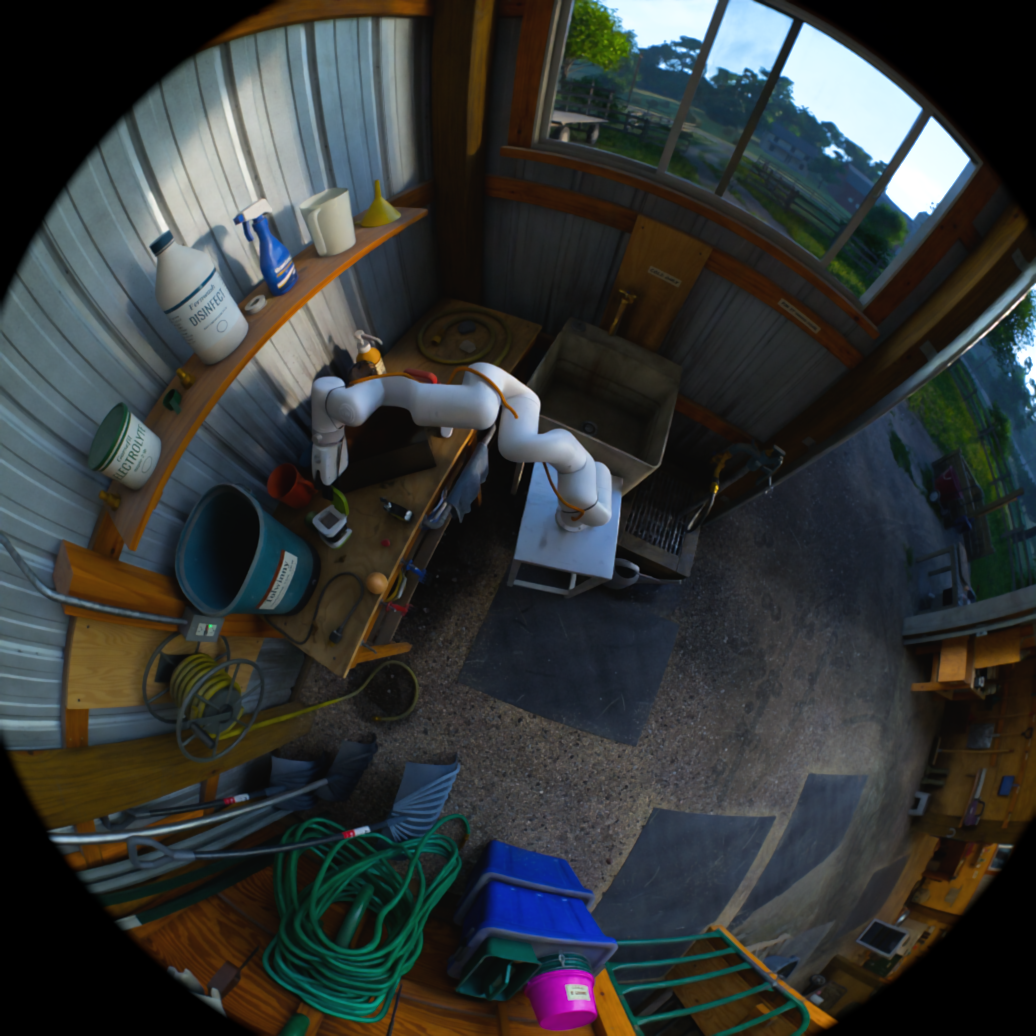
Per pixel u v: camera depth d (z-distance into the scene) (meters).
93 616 0.226
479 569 1.778
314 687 1.448
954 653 1.316
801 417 1.166
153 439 0.321
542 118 0.567
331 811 1.216
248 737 0.828
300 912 0.367
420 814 1.122
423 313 1.301
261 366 0.664
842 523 2.266
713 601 1.885
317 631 0.806
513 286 1.321
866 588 2.099
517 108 0.527
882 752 1.595
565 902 0.893
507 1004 0.385
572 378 1.496
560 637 1.718
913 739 1.639
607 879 1.255
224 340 0.383
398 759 1.402
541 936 0.607
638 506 1.858
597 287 1.181
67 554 0.182
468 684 1.583
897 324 0.593
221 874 0.407
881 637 1.969
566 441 0.689
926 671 1.902
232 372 0.408
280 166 0.321
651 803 1.454
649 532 1.763
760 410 1.360
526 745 1.516
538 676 1.640
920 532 2.530
